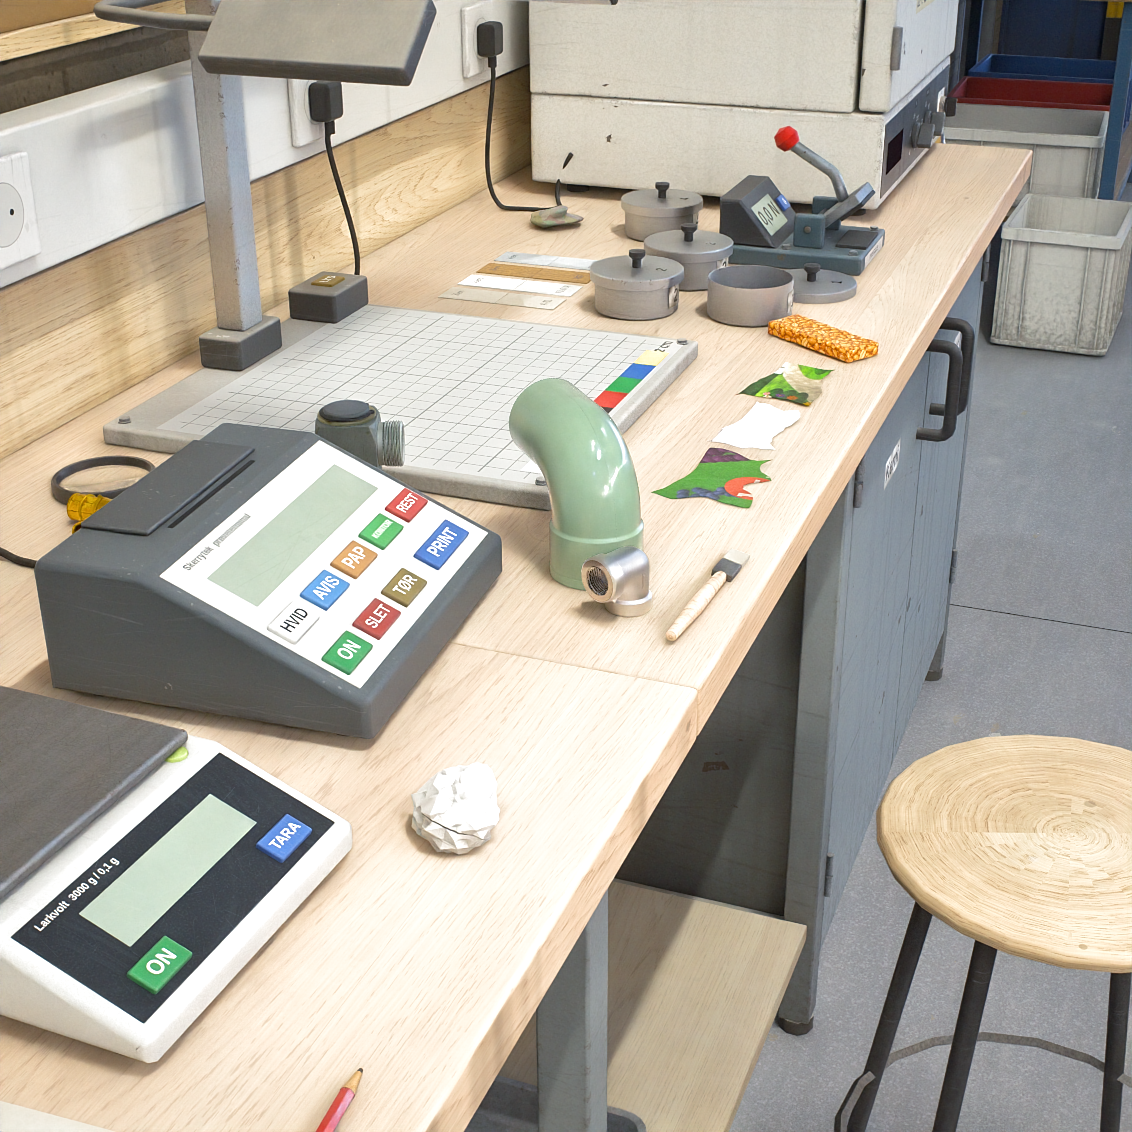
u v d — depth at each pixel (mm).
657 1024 1858
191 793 884
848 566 1837
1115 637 3012
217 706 1029
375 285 1892
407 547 1144
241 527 1085
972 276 2458
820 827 1948
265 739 1026
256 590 1038
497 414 1472
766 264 1942
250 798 895
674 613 1171
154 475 1133
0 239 1326
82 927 792
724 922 2018
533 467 1363
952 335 2350
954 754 1522
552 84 2192
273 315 1794
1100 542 3370
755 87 2098
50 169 1385
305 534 1107
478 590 1168
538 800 964
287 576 1062
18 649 1131
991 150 2497
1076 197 4617
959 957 2221
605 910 1136
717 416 1515
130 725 915
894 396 1638
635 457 1429
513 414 1243
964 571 3257
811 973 2041
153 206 1528
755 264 1947
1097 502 3548
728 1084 1773
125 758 886
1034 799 1456
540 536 1287
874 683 2158
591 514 1180
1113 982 1605
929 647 2665
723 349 1683
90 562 1021
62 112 1392
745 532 1291
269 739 1026
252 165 1674
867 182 1961
